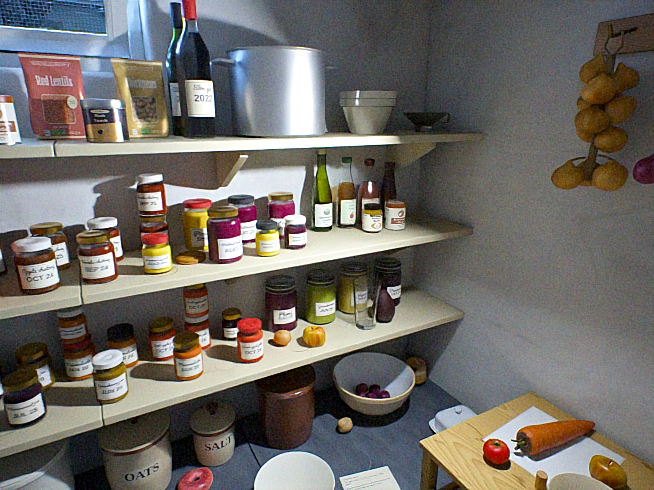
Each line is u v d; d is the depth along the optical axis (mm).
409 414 1508
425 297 1606
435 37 1437
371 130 1232
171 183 1182
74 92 918
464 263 1463
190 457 1321
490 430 1126
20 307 839
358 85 1377
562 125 1102
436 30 1429
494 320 1385
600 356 1102
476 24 1289
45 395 1053
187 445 1368
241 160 1051
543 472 950
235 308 1314
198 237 1144
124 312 1213
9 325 1087
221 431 1247
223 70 1170
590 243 1082
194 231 1139
